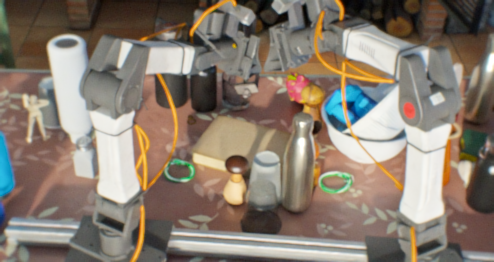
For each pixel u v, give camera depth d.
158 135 1.856
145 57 1.234
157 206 1.636
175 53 1.365
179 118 1.921
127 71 1.215
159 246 1.465
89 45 3.714
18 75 2.057
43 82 1.848
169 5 4.120
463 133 1.862
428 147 1.257
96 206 1.388
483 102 1.885
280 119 1.932
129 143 1.316
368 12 3.916
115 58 1.262
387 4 3.960
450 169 1.722
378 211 1.645
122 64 1.223
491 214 1.652
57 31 3.822
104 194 1.362
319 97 1.800
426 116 1.216
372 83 2.085
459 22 3.310
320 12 1.428
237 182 1.613
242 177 1.728
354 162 1.790
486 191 1.615
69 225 1.517
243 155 1.744
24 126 1.871
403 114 1.251
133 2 4.133
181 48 1.379
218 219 1.606
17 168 1.732
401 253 1.472
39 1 4.095
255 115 1.944
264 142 1.789
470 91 1.898
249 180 1.720
